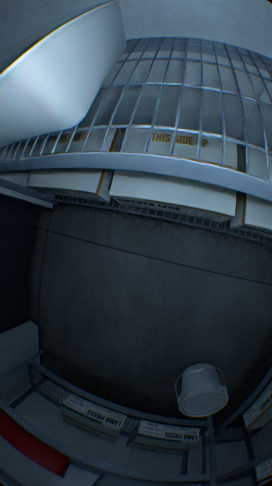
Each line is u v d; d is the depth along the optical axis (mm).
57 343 916
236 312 657
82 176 511
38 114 140
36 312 963
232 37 96
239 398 581
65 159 209
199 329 701
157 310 759
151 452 421
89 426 495
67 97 131
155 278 767
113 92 413
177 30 130
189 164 158
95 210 856
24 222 837
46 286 935
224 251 688
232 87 261
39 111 134
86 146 514
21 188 624
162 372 735
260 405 341
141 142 462
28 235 892
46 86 98
